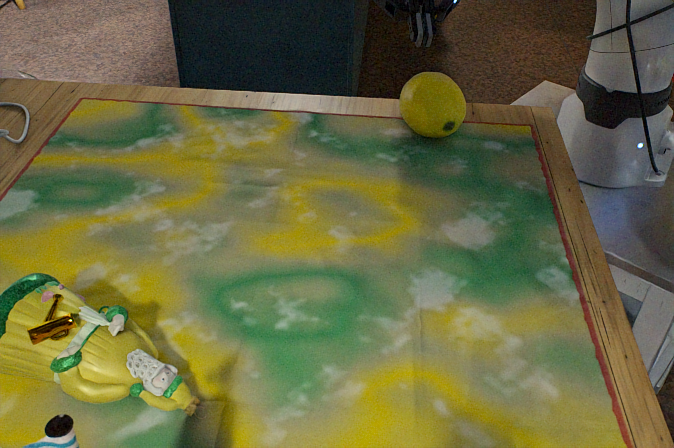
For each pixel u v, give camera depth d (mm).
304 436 467
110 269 603
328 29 1987
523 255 626
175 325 549
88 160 746
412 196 699
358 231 651
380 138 793
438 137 774
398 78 2599
